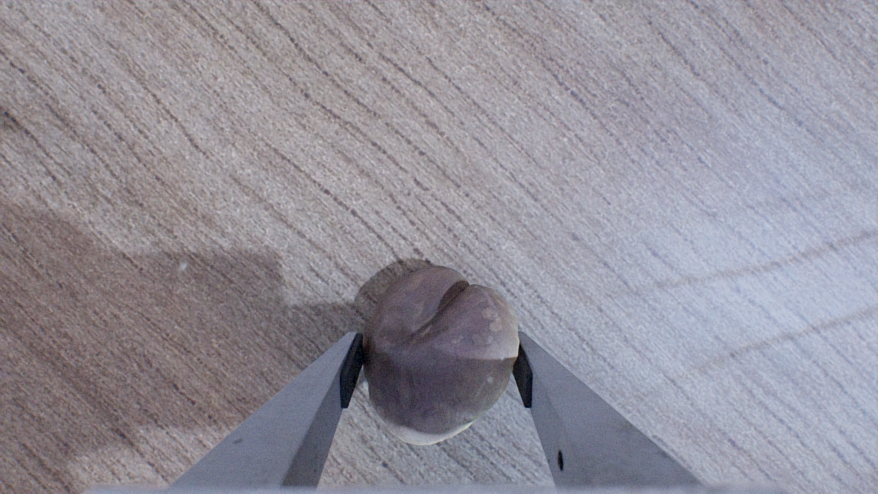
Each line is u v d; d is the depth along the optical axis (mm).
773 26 179
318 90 180
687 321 184
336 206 182
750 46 179
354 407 186
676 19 179
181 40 179
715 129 181
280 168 181
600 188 182
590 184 182
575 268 183
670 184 182
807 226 182
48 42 179
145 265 183
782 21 179
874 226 182
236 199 182
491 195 182
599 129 181
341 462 187
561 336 185
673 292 184
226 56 179
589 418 109
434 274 165
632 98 180
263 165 181
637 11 179
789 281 184
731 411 186
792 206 182
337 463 187
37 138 181
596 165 181
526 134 181
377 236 183
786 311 184
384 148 181
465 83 180
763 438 186
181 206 182
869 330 184
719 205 182
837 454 187
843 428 186
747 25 179
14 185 182
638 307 184
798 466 187
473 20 179
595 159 181
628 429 104
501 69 180
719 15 179
